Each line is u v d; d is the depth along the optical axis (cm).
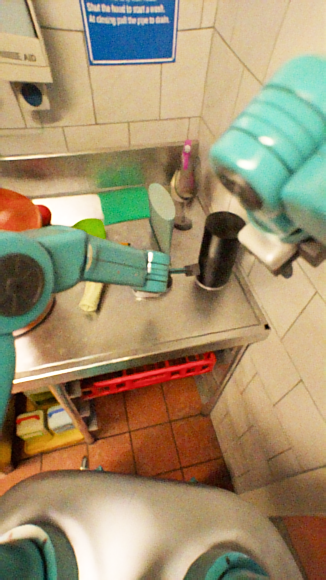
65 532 47.6
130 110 97.2
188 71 93.0
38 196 110.1
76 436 143.6
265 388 89.7
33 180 105.4
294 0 59.6
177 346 76.4
